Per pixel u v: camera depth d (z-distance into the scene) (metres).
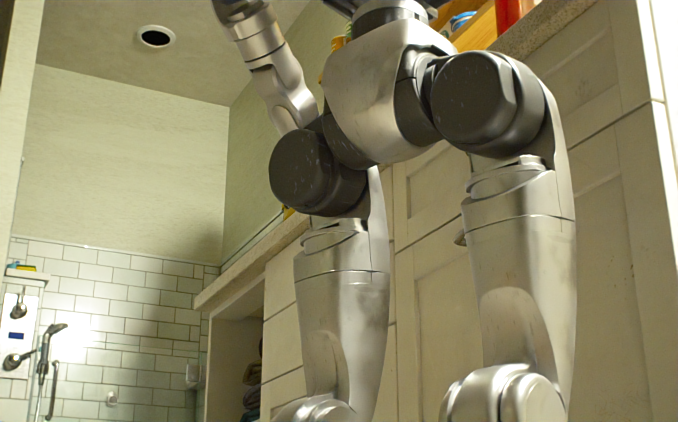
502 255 0.767
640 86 0.923
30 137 3.964
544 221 0.771
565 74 1.057
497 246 0.772
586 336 0.948
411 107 0.847
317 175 0.926
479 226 0.790
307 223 1.690
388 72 0.858
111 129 4.156
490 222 0.782
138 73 4.177
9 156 2.973
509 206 0.773
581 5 1.022
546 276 0.758
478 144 0.813
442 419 0.712
